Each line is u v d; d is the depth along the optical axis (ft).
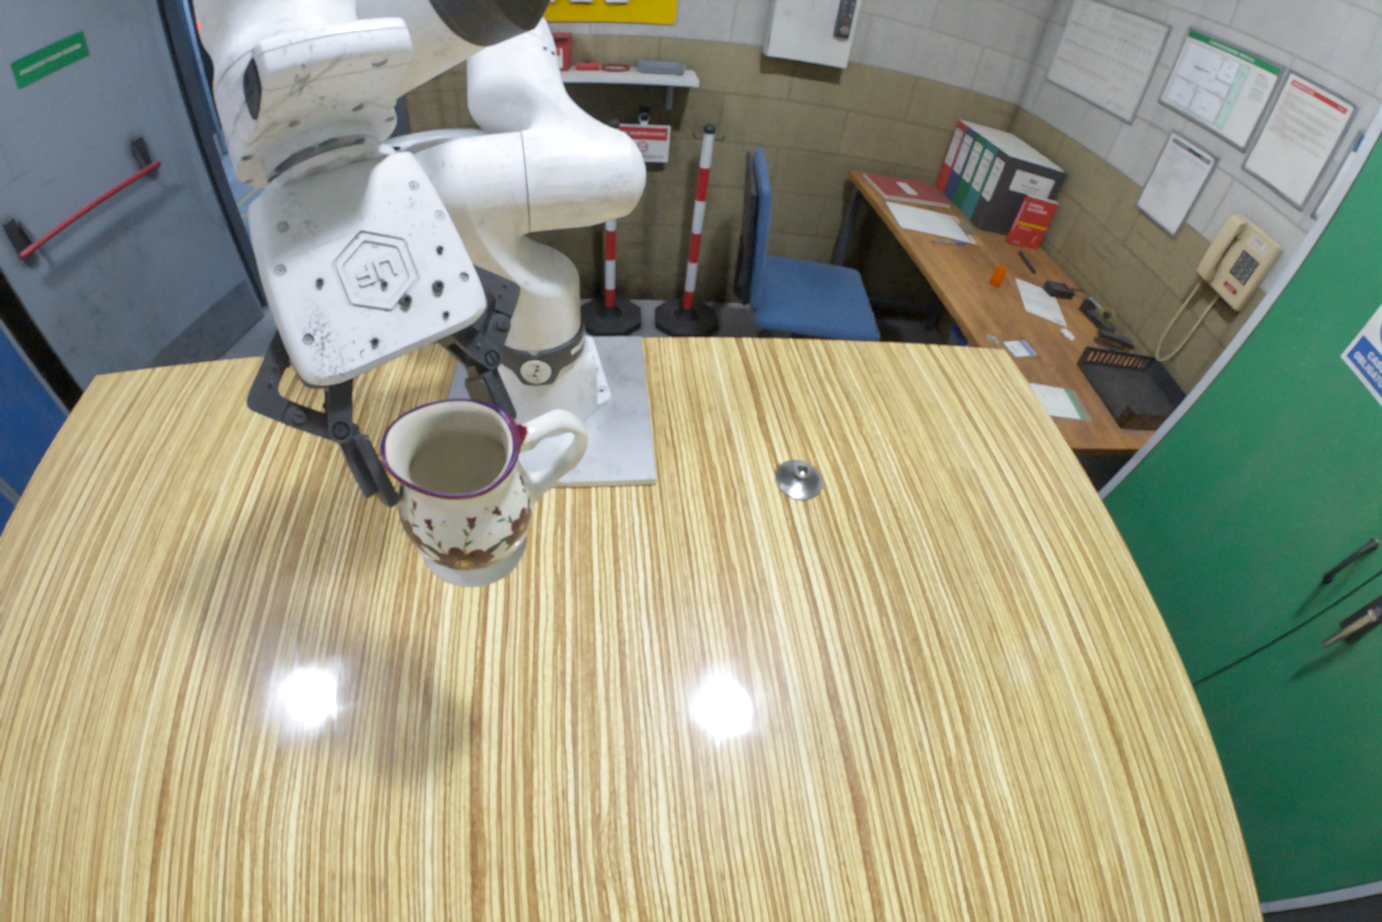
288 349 0.690
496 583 1.982
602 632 1.902
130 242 4.702
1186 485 2.694
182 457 2.168
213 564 1.846
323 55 0.485
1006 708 1.778
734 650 1.898
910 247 5.203
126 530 1.858
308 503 2.104
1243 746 1.956
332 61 0.498
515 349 2.087
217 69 0.548
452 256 0.817
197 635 1.641
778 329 5.766
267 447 2.271
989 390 2.998
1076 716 1.745
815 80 5.726
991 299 4.714
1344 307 1.510
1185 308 3.833
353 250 0.708
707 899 1.339
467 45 0.860
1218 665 2.282
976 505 2.419
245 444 2.267
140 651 1.536
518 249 1.781
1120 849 1.370
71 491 1.923
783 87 5.804
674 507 2.280
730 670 1.848
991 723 1.740
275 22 0.532
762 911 1.318
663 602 2.000
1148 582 2.967
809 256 7.812
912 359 3.100
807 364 2.960
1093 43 4.194
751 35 5.281
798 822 1.512
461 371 2.639
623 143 1.646
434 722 1.618
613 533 2.174
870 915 1.305
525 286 1.849
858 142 6.384
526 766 1.567
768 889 1.366
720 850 1.444
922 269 5.006
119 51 3.397
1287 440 1.942
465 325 0.848
